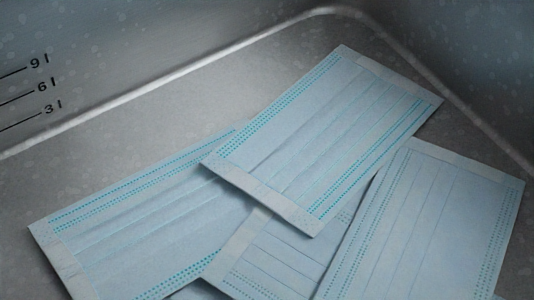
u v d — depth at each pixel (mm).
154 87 585
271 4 611
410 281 468
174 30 565
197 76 594
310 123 553
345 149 539
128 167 539
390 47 622
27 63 503
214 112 573
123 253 482
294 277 473
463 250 488
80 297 460
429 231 496
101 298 462
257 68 602
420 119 568
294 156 531
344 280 464
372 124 558
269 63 606
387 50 620
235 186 522
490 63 543
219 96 583
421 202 514
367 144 546
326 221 494
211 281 471
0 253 494
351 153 538
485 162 554
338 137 546
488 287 472
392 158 541
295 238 491
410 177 529
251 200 515
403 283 467
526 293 491
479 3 527
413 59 612
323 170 523
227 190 519
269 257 482
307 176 517
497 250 493
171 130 561
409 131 558
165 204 510
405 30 608
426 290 464
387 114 569
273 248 486
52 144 549
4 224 507
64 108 551
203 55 602
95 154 545
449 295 464
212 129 563
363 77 593
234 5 586
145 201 511
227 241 493
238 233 492
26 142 547
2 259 491
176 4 548
